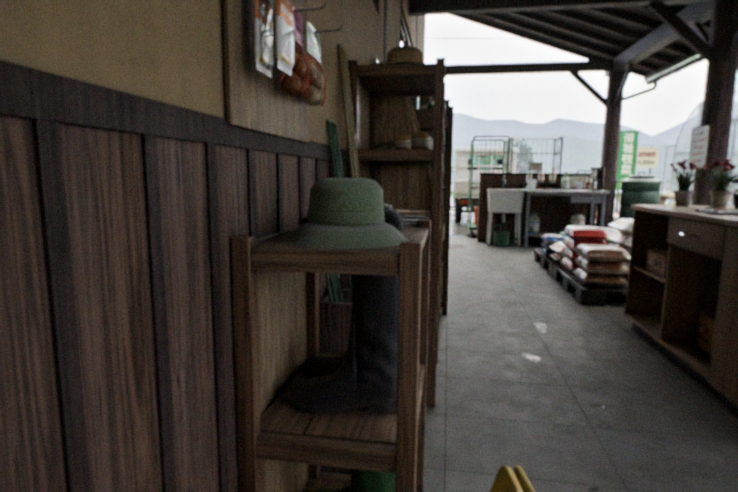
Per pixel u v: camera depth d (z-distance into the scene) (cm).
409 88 238.4
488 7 445.3
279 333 122.8
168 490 75.9
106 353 61.7
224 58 90.1
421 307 139.9
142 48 67.0
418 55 213.8
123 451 65.7
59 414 54.4
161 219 71.7
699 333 262.9
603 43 675.0
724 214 230.4
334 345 154.7
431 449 180.9
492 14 709.0
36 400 51.3
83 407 57.3
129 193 65.2
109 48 60.5
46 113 50.6
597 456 177.2
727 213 230.2
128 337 66.0
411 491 96.6
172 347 76.8
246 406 100.0
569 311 369.4
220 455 93.5
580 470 168.6
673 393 229.7
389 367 111.3
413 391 93.4
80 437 56.9
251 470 102.0
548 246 536.2
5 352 47.5
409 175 257.6
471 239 791.9
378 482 114.7
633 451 180.6
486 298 407.0
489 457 176.0
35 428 51.3
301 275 140.0
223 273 93.6
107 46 60.2
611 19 591.1
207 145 84.7
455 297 409.5
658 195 681.9
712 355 218.9
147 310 70.0
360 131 224.9
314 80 128.3
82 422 57.2
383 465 97.2
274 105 113.6
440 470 168.0
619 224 449.6
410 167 256.9
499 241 712.4
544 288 445.5
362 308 109.4
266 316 113.4
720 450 181.8
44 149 50.6
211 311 89.2
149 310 70.5
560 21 652.7
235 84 92.8
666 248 319.9
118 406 64.4
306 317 146.3
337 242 95.8
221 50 89.9
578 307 381.0
